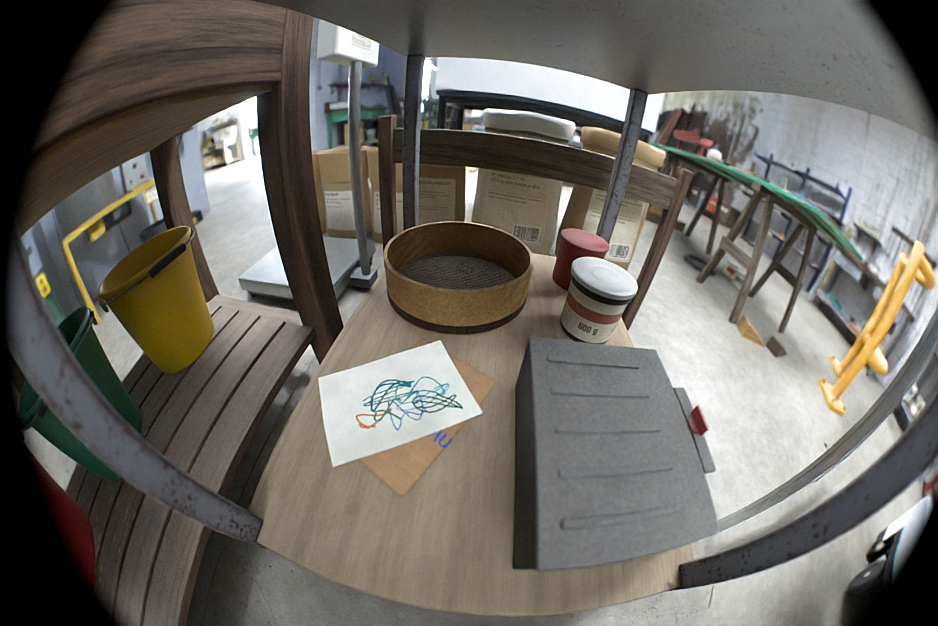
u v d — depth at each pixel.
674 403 0.270
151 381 0.282
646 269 0.826
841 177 1.247
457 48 0.401
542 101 0.868
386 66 4.554
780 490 0.245
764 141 2.682
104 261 0.602
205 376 0.352
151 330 0.251
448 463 0.296
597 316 0.438
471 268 0.629
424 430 0.322
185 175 1.332
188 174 1.366
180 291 0.310
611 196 0.614
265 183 0.332
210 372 0.363
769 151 2.625
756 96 2.508
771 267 1.231
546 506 0.182
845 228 1.361
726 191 3.999
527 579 0.194
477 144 0.657
